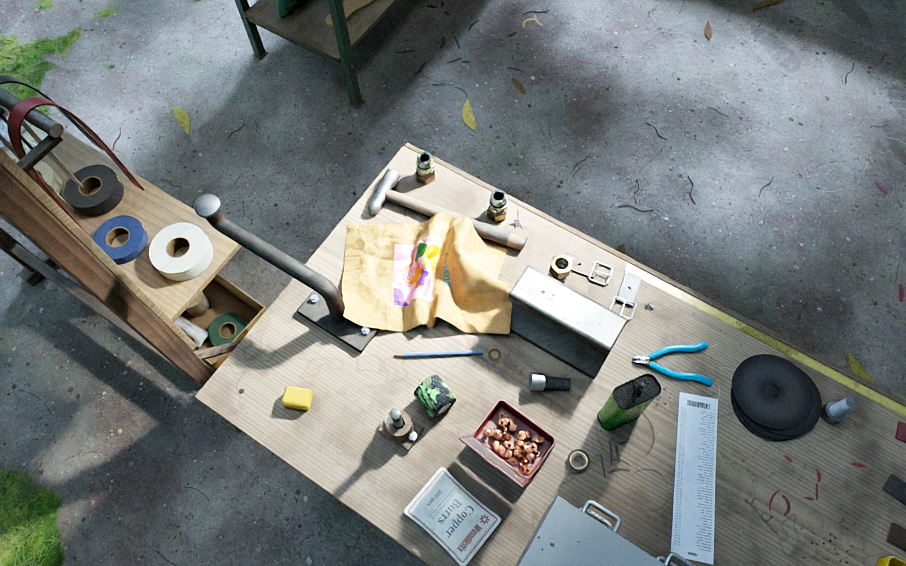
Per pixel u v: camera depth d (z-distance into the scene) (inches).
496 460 37.92
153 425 75.54
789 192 87.13
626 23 101.42
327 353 44.32
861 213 85.41
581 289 45.91
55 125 37.03
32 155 37.06
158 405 76.57
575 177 89.08
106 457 74.07
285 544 69.50
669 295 45.53
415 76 97.81
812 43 98.58
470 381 43.19
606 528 33.92
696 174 88.78
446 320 43.95
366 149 92.09
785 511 39.13
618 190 87.98
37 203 37.10
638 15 102.11
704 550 38.23
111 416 76.14
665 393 42.48
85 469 73.54
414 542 38.92
